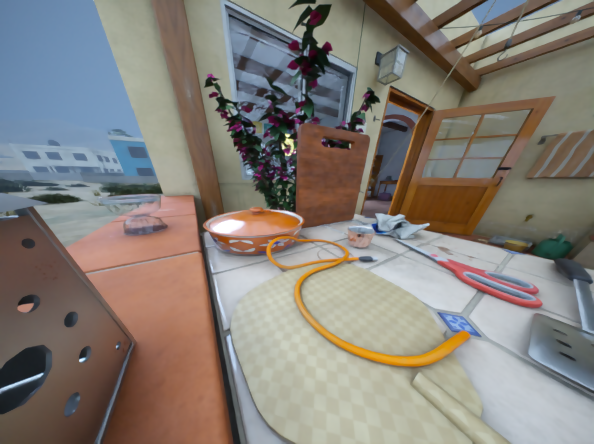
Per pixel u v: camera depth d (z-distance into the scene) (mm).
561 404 104
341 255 298
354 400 101
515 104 1639
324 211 463
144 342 118
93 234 328
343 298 186
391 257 294
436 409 97
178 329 128
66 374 66
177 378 97
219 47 807
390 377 112
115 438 75
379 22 1168
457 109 1814
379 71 1250
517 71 1755
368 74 1292
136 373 99
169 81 768
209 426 79
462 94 2112
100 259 232
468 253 311
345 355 126
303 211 425
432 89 1766
